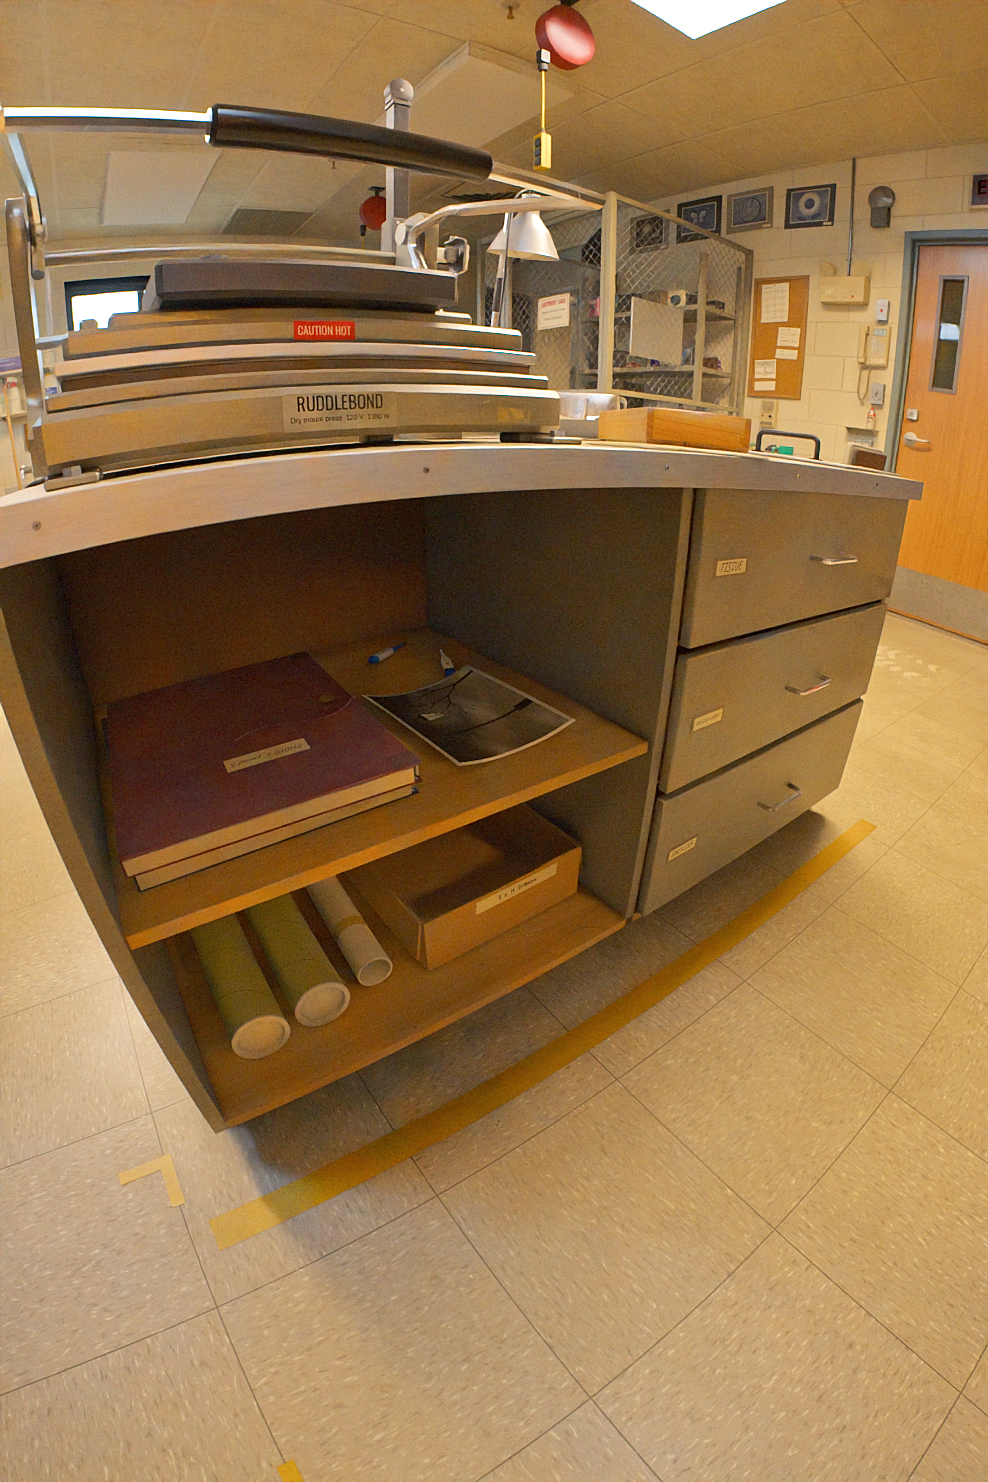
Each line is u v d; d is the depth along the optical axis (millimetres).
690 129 2227
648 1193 666
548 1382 470
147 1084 772
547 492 854
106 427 390
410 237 721
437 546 1151
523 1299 554
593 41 1422
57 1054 791
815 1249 574
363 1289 557
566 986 979
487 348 579
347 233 4001
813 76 1582
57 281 3142
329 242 4108
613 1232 623
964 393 2375
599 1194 669
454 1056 859
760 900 1147
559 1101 792
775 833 1340
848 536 902
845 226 2415
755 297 3020
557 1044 878
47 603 605
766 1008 919
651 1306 539
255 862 603
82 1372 419
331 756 684
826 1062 817
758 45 1460
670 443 746
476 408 567
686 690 792
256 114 288
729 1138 726
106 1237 564
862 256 2426
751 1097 779
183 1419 401
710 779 933
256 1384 448
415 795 717
